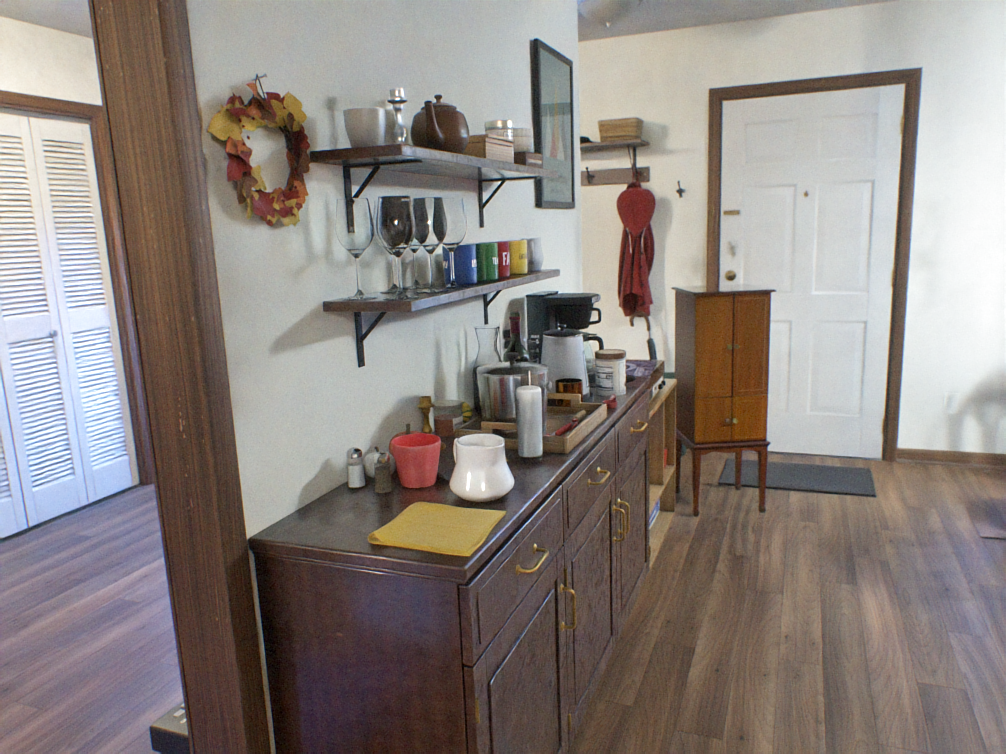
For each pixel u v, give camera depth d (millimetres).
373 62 1736
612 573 2241
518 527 1489
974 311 4034
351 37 1650
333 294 1622
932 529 3378
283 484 1487
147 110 1197
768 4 3859
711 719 2154
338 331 1644
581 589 1926
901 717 2130
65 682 2464
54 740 2178
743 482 4045
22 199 3726
